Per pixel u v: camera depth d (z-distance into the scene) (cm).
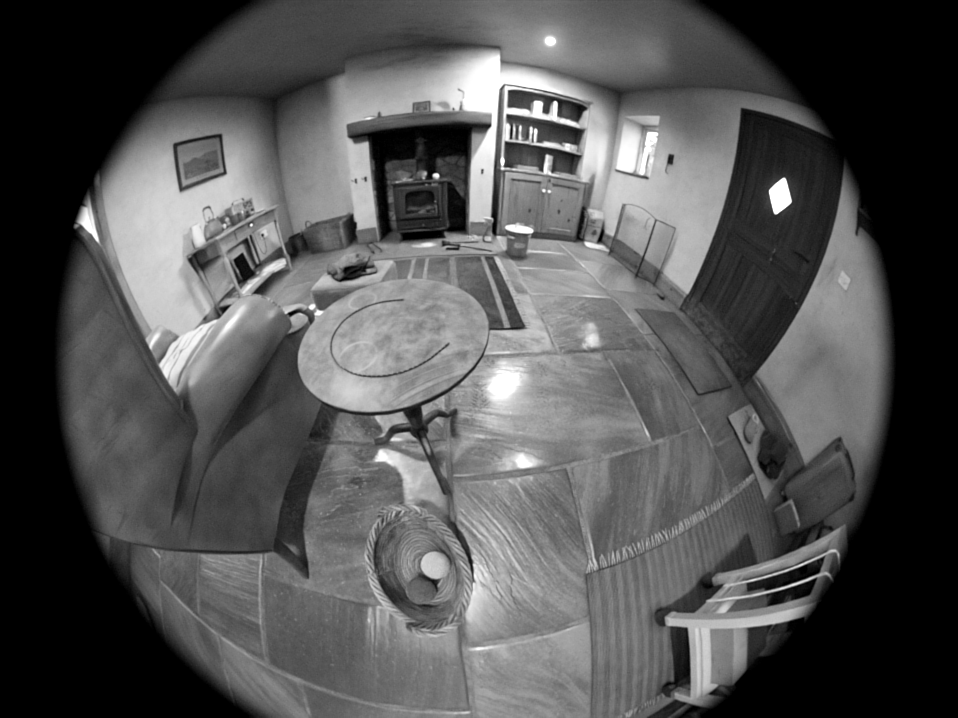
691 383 106.7
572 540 60.1
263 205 167.1
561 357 119.0
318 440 81.3
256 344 37.1
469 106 146.0
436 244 226.2
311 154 174.9
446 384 34.3
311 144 165.4
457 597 44.2
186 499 16.1
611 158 209.4
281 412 50.6
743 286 96.6
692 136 88.2
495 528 64.3
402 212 209.5
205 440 24.9
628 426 90.1
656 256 178.2
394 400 31.9
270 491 42.8
